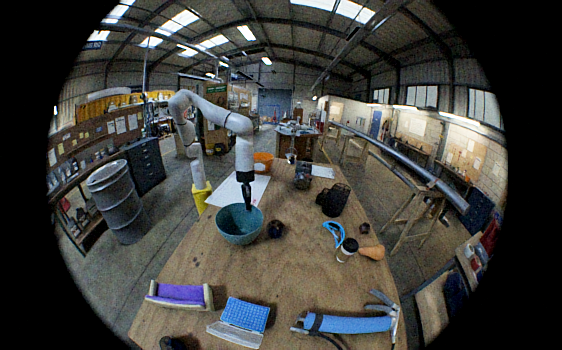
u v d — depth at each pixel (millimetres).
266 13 3541
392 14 1210
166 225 1347
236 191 849
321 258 468
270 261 455
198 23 3313
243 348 153
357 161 3238
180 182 2272
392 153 1688
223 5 2577
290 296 330
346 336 172
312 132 3070
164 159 3201
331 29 3724
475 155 911
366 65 6192
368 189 2488
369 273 374
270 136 6039
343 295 315
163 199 1769
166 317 167
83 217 500
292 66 10246
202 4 2107
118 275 493
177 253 408
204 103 463
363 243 517
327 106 3970
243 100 5905
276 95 11425
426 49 1638
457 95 1207
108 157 972
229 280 364
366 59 5473
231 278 372
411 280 717
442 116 2060
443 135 2154
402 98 4241
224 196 792
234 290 333
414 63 2685
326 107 4007
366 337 145
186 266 371
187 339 128
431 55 1592
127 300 341
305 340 184
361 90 8248
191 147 782
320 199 830
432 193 864
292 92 11072
